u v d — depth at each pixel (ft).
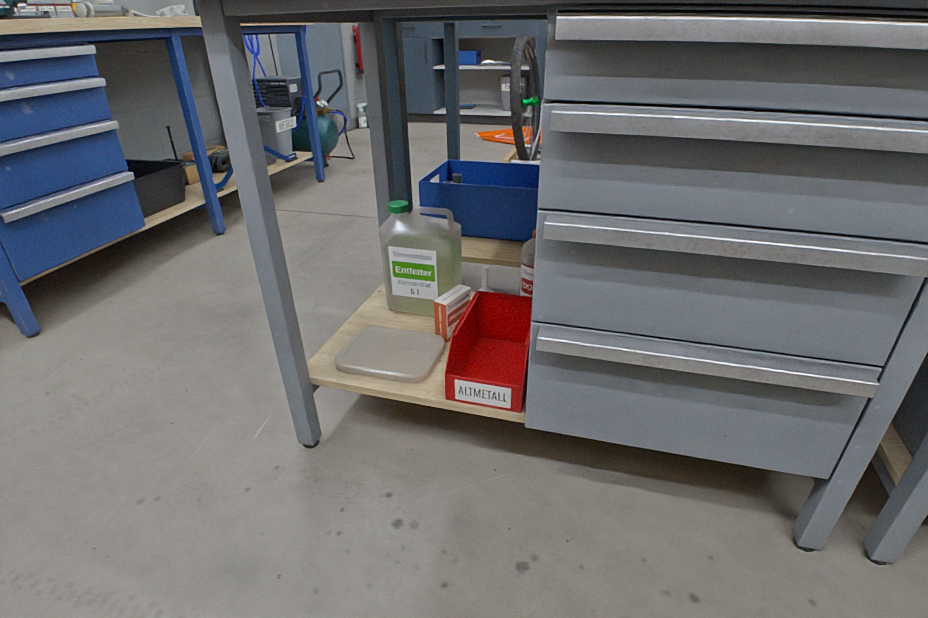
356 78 14.773
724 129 1.848
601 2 1.869
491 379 3.410
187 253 6.880
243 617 2.579
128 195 5.860
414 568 2.826
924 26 1.533
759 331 2.297
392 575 2.790
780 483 3.298
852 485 2.548
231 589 2.713
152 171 7.176
